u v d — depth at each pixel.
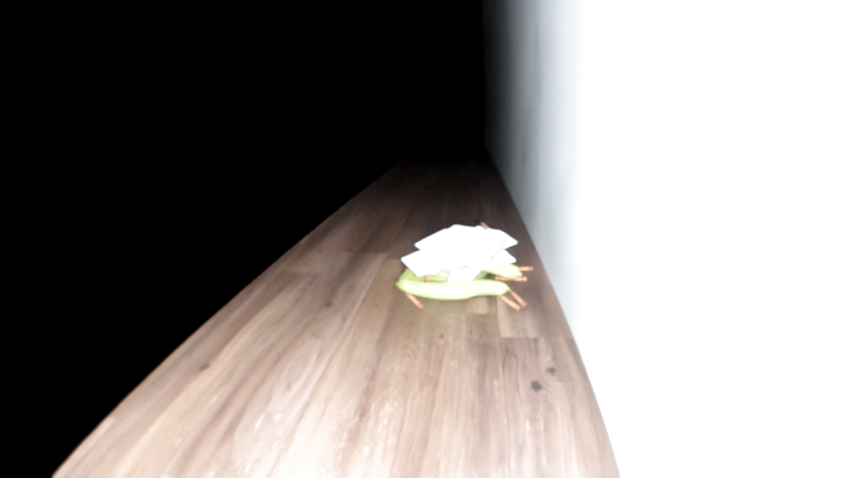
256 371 0.669
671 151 0.362
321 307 0.914
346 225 1.560
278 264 1.176
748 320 0.217
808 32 0.105
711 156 0.279
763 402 0.174
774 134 0.180
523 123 1.528
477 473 0.451
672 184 0.365
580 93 0.709
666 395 0.341
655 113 0.393
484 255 0.928
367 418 0.564
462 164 3.156
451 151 4.129
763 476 0.140
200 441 0.485
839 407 0.082
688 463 0.258
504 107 2.290
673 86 0.337
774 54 0.156
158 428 0.494
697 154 0.305
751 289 0.217
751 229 0.221
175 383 0.611
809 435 0.105
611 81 0.531
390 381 0.652
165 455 0.442
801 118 0.143
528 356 0.703
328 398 0.608
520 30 1.440
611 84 0.532
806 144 0.142
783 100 0.160
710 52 0.249
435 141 5.443
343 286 1.024
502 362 0.691
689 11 0.266
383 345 0.760
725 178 0.258
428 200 1.941
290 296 0.969
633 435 0.403
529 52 1.276
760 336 0.197
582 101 0.701
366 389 0.632
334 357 0.721
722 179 0.263
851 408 0.068
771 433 0.151
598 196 0.634
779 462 0.128
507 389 0.617
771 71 0.166
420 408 0.584
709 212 0.289
